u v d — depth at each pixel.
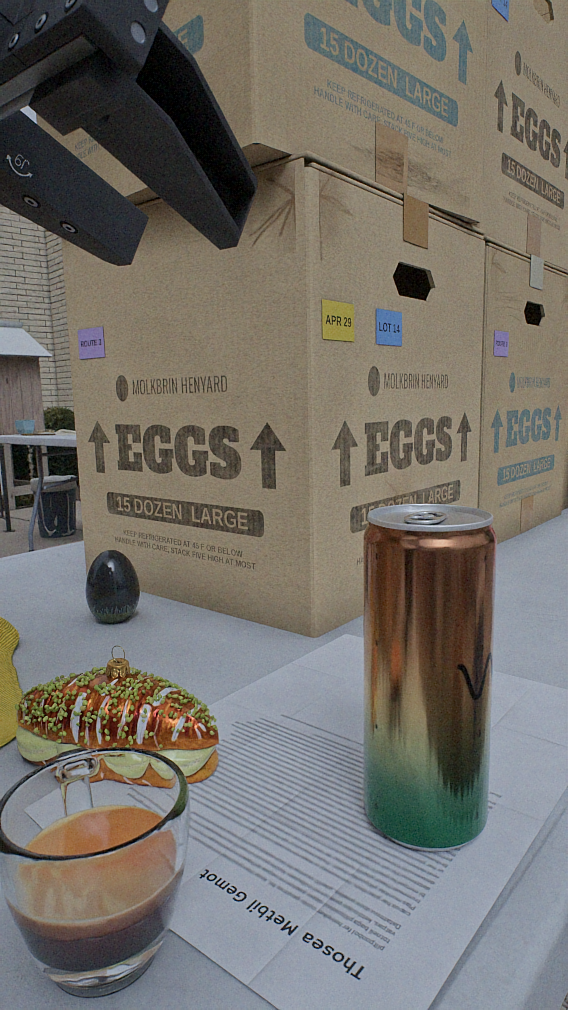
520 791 0.326
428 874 0.271
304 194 0.484
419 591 0.260
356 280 0.539
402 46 0.567
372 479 0.586
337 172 0.512
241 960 0.231
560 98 0.892
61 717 0.341
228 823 0.306
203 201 0.231
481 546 0.261
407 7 0.567
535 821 0.303
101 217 0.288
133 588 0.582
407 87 0.578
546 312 0.918
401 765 0.276
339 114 0.519
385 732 0.279
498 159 0.766
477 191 0.681
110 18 0.168
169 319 0.594
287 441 0.527
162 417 0.620
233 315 0.544
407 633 0.265
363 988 0.219
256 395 0.541
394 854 0.283
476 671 0.269
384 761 0.282
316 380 0.509
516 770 0.344
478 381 0.746
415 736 0.271
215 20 0.473
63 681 0.358
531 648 0.509
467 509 0.297
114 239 0.294
